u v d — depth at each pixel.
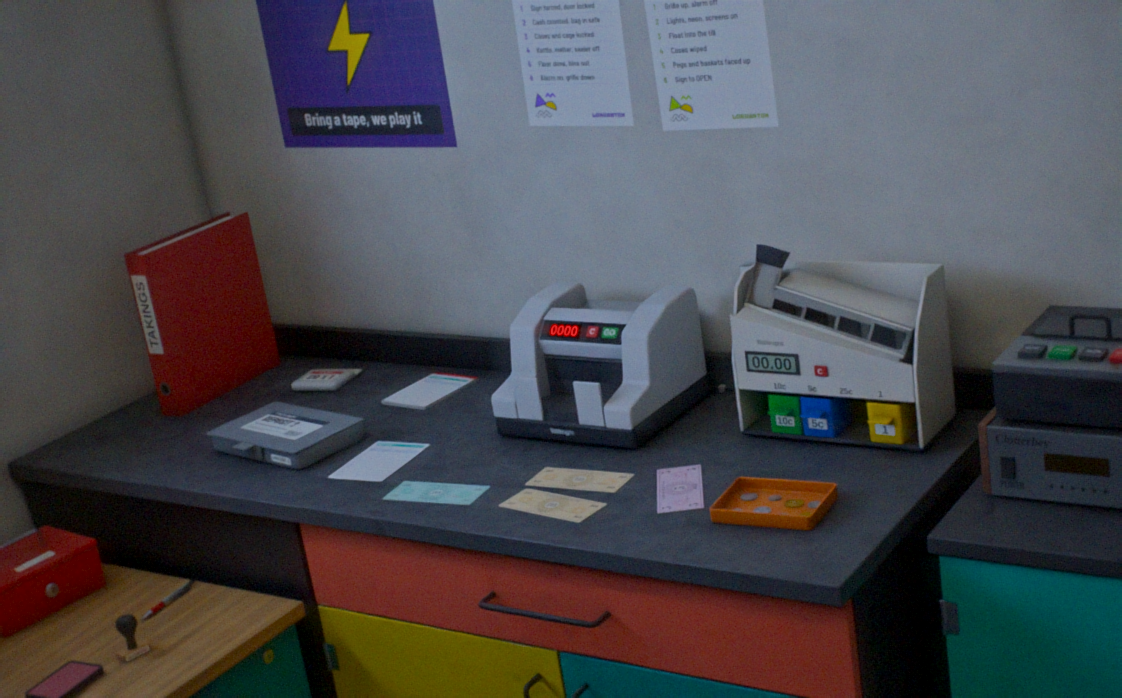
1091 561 2.014
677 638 2.239
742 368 2.496
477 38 2.812
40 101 2.971
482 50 2.815
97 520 2.882
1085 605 2.048
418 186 2.998
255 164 3.208
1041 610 2.084
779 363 2.454
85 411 3.092
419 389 2.968
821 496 2.285
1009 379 2.151
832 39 2.455
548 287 2.779
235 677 2.526
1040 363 2.130
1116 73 2.244
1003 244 2.419
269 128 3.154
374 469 2.639
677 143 2.665
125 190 3.144
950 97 2.386
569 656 2.363
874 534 2.158
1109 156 2.289
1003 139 2.364
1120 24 2.219
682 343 2.644
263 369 3.220
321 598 2.622
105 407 3.131
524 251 2.915
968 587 2.132
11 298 2.942
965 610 2.146
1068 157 2.321
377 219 3.082
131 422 3.052
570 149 2.785
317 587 2.618
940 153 2.424
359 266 3.149
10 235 2.933
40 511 2.969
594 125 2.741
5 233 2.924
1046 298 2.411
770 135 2.568
